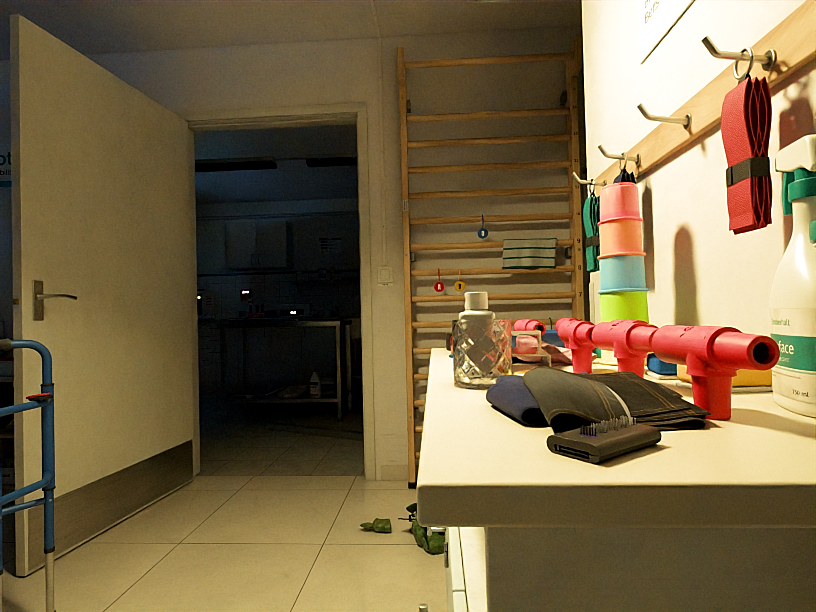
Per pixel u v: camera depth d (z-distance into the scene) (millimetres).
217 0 2374
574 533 305
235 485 2652
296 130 4052
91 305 2060
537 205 2653
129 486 2246
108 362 2144
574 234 2519
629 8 1135
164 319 2524
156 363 2454
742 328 747
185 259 2715
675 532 302
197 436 2879
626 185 907
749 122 627
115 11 2439
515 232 2658
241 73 2769
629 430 363
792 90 632
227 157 4687
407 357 2550
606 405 432
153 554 1892
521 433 414
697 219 866
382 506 2311
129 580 1707
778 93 657
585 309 2628
